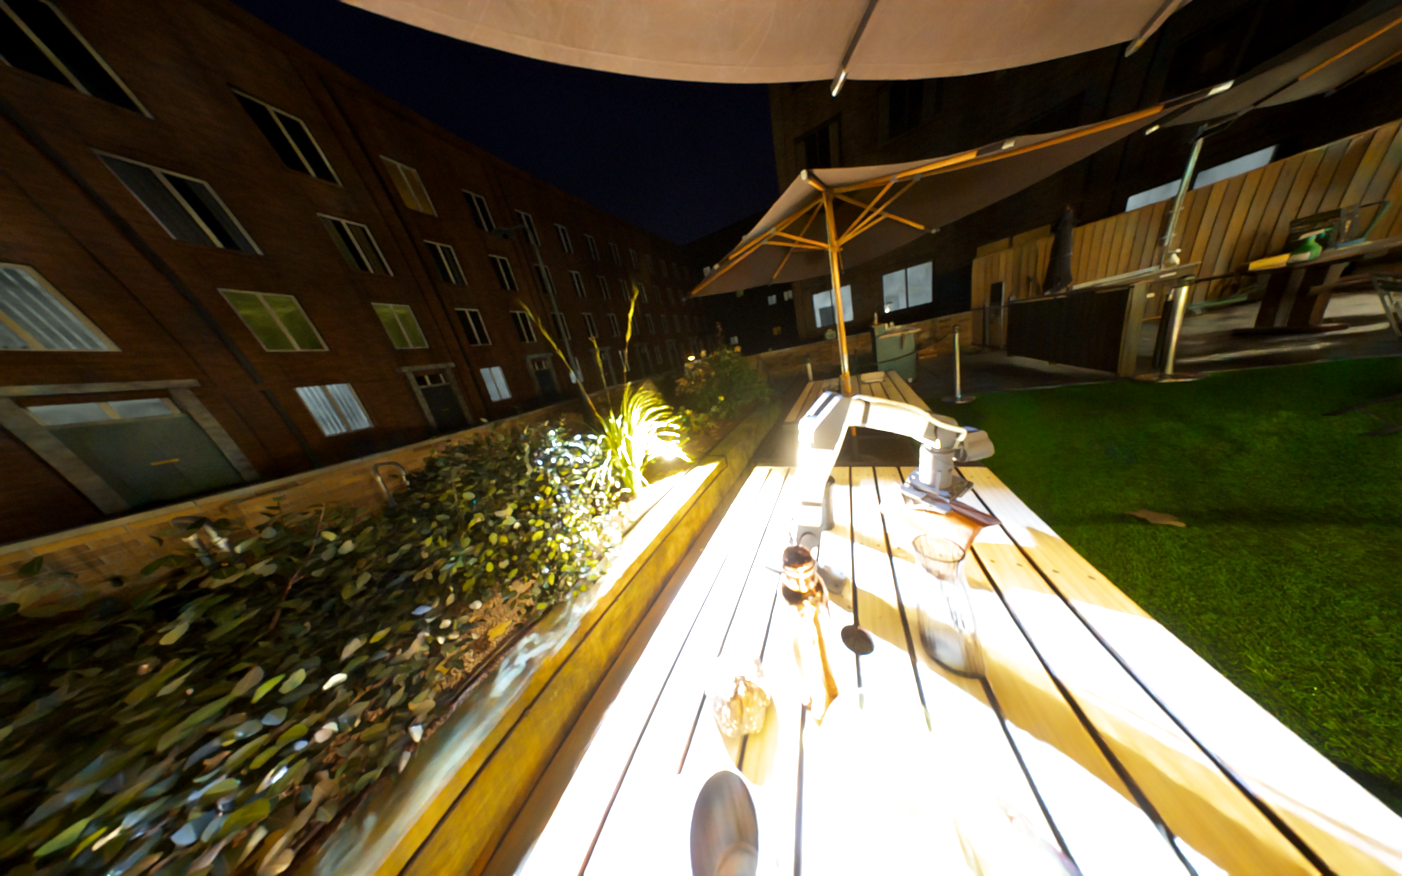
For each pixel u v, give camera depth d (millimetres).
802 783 458
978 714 477
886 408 651
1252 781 434
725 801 398
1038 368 4652
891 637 583
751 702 506
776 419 3349
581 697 911
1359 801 430
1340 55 2571
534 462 1096
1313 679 1162
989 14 779
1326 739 1051
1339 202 5627
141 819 489
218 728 595
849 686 524
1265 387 2947
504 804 744
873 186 2119
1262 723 474
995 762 438
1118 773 445
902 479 1110
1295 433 2320
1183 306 3271
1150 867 385
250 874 649
